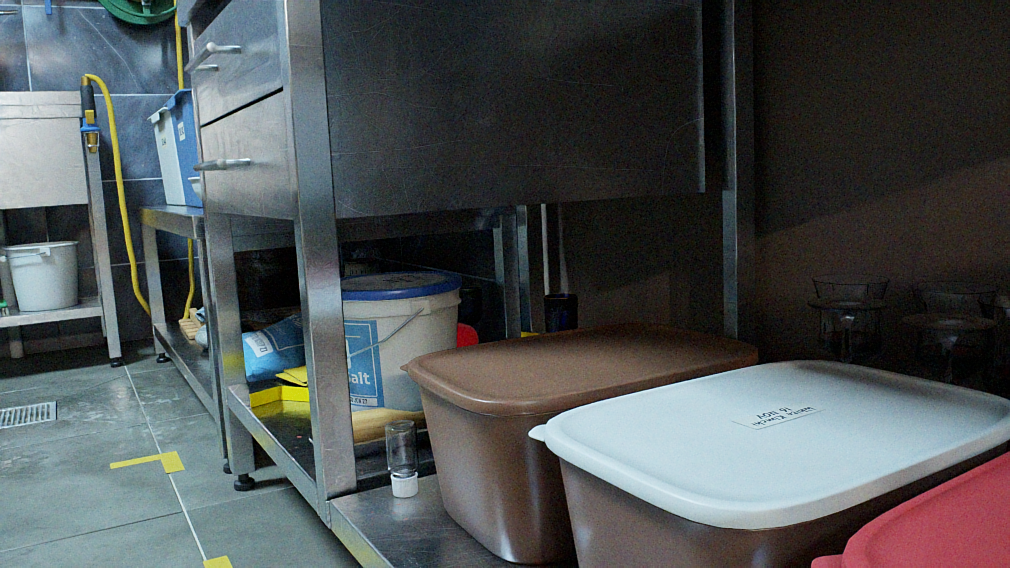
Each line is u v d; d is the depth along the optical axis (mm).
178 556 1173
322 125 831
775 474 478
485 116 970
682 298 1375
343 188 889
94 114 2297
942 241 953
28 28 2635
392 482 868
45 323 2753
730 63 1124
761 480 470
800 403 613
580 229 1618
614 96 1065
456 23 938
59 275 2397
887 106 996
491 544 719
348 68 878
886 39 986
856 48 1025
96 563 1157
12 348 2659
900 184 993
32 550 1205
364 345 1143
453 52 940
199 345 2029
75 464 1590
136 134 2843
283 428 1128
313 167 831
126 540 1233
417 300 1139
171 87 2887
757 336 1234
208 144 1266
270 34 862
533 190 1015
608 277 1554
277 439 1080
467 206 970
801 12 1093
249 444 1414
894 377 670
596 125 1055
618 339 878
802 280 1146
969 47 896
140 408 1988
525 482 678
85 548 1208
